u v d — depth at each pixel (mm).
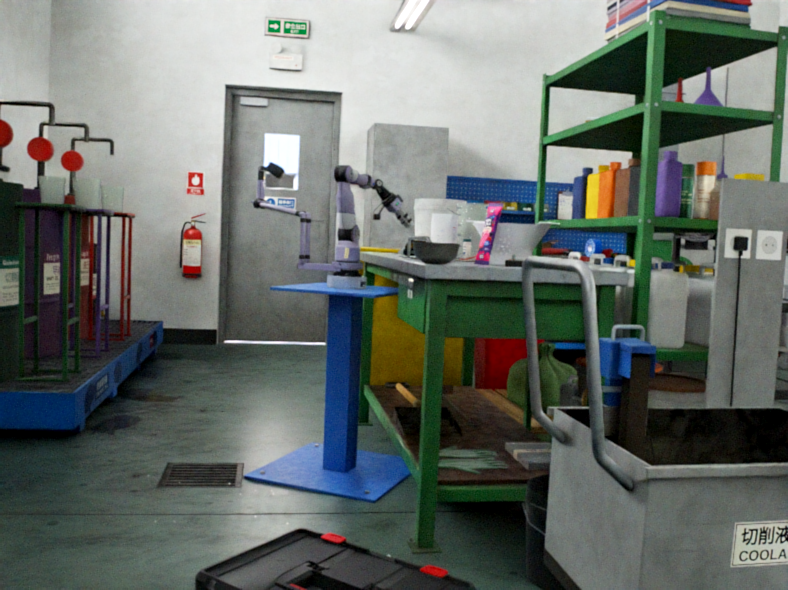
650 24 2140
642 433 1798
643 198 2169
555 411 1815
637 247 2198
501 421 3012
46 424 3066
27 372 3481
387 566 1536
